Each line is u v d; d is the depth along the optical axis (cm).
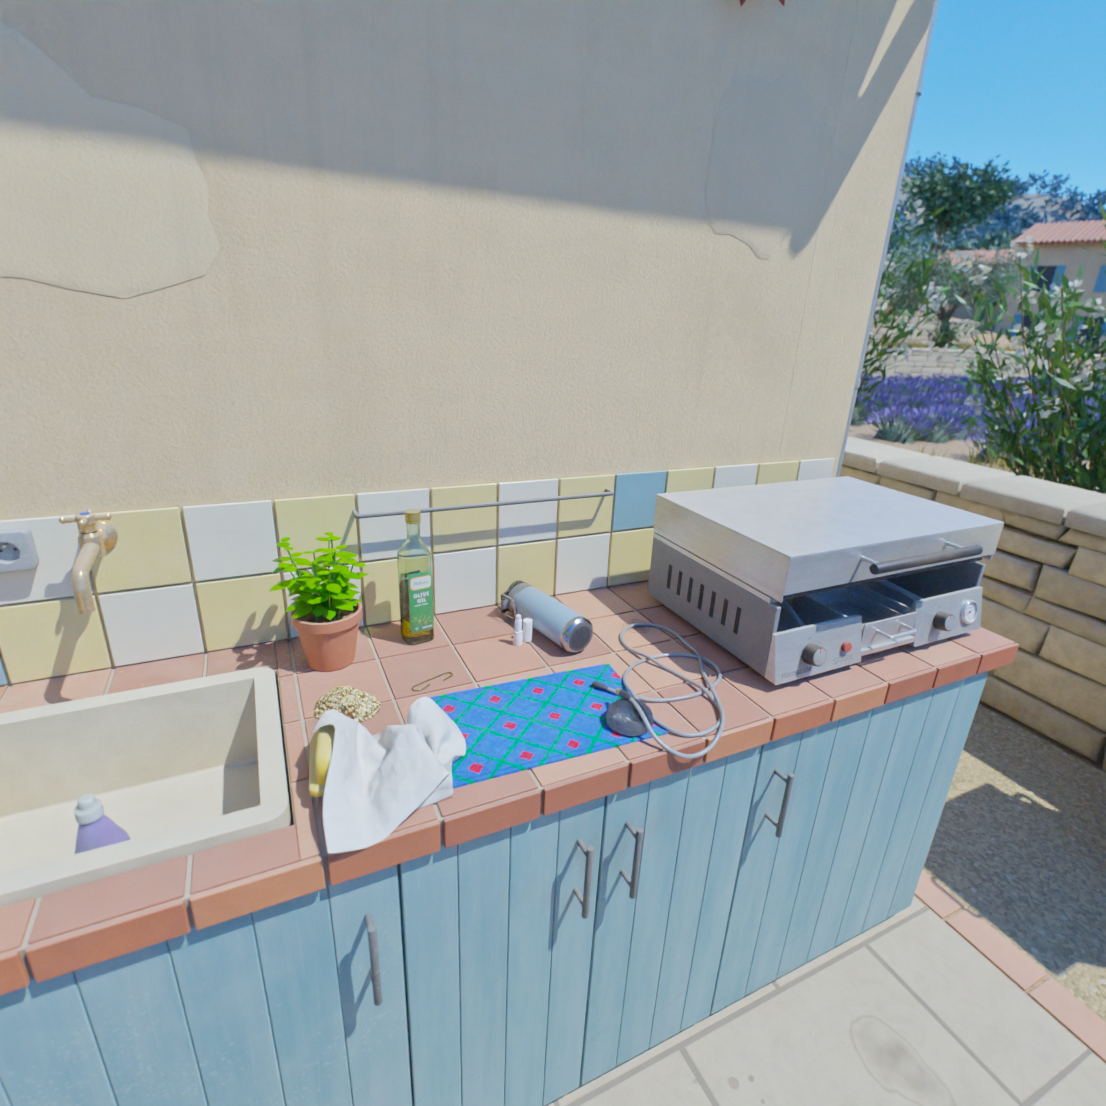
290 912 83.0
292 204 107.2
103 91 92.2
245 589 124.4
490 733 105.2
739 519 132.9
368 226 113.3
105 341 102.3
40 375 100.1
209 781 115.6
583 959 115.4
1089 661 240.5
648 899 118.1
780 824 121.9
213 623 123.9
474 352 129.6
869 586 166.6
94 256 97.9
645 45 123.8
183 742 114.4
